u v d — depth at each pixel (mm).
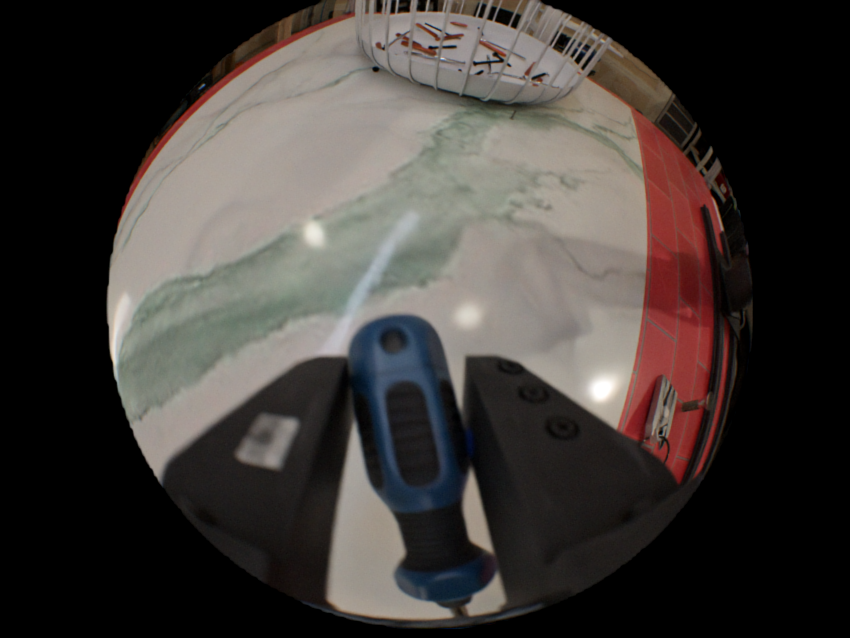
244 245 228
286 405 65
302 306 221
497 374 83
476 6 1263
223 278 217
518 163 300
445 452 75
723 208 1046
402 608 147
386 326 89
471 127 309
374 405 79
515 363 89
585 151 334
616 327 256
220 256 222
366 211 254
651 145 404
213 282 214
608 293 267
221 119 275
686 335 273
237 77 316
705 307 297
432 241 253
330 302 225
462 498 77
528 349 237
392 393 80
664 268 296
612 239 290
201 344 197
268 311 216
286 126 277
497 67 370
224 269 219
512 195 283
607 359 245
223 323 206
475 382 80
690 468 210
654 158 386
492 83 274
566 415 64
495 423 62
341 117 289
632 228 303
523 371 85
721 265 298
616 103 435
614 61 1178
